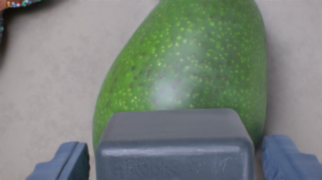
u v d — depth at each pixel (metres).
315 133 0.304
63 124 0.333
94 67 0.325
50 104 0.333
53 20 0.326
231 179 0.135
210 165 0.134
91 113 0.329
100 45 0.322
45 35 0.328
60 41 0.327
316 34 0.298
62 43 0.327
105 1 0.318
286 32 0.301
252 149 0.136
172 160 0.134
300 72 0.302
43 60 0.330
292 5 0.298
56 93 0.331
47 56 0.330
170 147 0.135
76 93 0.329
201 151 0.134
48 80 0.331
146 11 0.314
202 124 0.148
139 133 0.142
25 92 0.335
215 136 0.137
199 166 0.135
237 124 0.148
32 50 0.331
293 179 0.216
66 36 0.326
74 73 0.328
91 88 0.327
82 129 0.331
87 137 0.331
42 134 0.337
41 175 0.228
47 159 0.338
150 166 0.135
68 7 0.323
